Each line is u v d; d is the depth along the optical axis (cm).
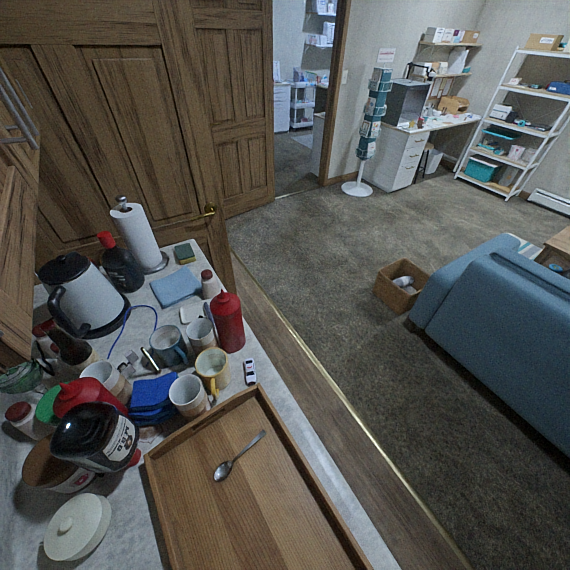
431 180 394.0
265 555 49.2
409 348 187.9
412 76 334.7
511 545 118.2
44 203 93.7
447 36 305.9
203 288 90.2
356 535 52.3
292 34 456.9
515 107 330.4
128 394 66.6
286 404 69.4
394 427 150.7
